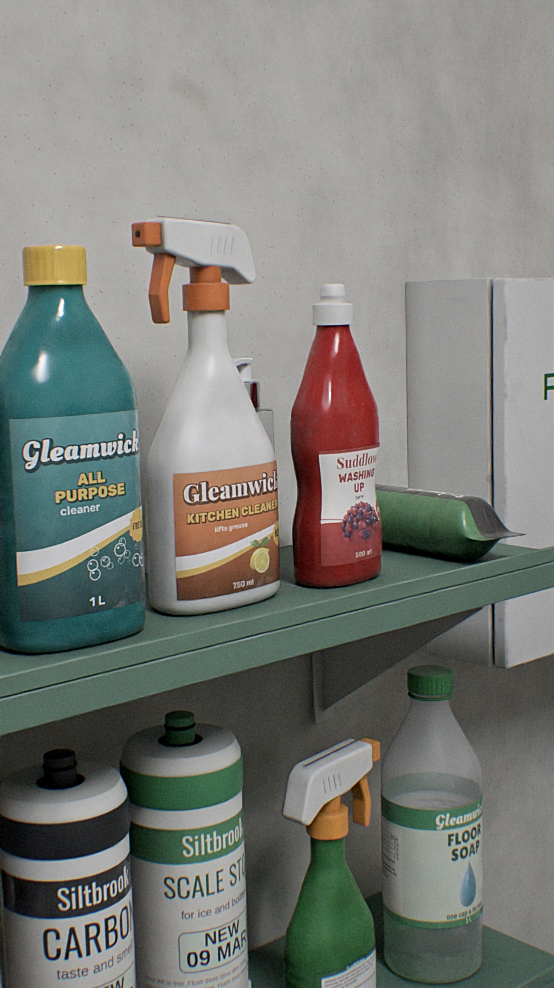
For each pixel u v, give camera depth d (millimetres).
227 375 886
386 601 906
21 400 767
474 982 1083
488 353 1162
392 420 1232
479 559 1051
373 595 896
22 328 783
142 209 1019
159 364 1043
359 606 888
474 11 1261
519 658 1198
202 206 1059
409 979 1091
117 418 803
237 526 890
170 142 1032
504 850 1408
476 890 1083
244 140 1082
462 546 1025
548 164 1359
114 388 801
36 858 806
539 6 1327
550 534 1214
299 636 852
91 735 1029
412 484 1249
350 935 994
